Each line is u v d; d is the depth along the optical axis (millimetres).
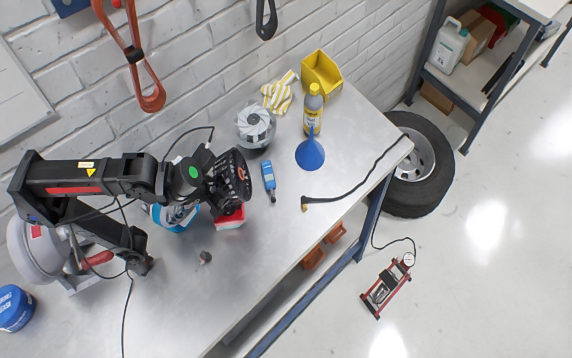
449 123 2469
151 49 954
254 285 978
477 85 2223
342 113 1295
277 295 1655
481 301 1854
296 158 1183
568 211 2115
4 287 917
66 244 910
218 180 880
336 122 1273
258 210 1096
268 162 1158
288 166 1178
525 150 2345
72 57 824
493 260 1966
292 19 1278
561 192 2181
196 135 1249
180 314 941
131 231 894
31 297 953
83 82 876
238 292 969
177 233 1059
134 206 1107
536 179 2230
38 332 922
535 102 2562
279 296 1653
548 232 2048
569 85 2646
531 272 1930
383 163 1181
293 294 1657
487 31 2221
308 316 1823
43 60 785
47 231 838
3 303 896
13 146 845
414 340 1761
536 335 1768
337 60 1654
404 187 1982
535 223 2077
